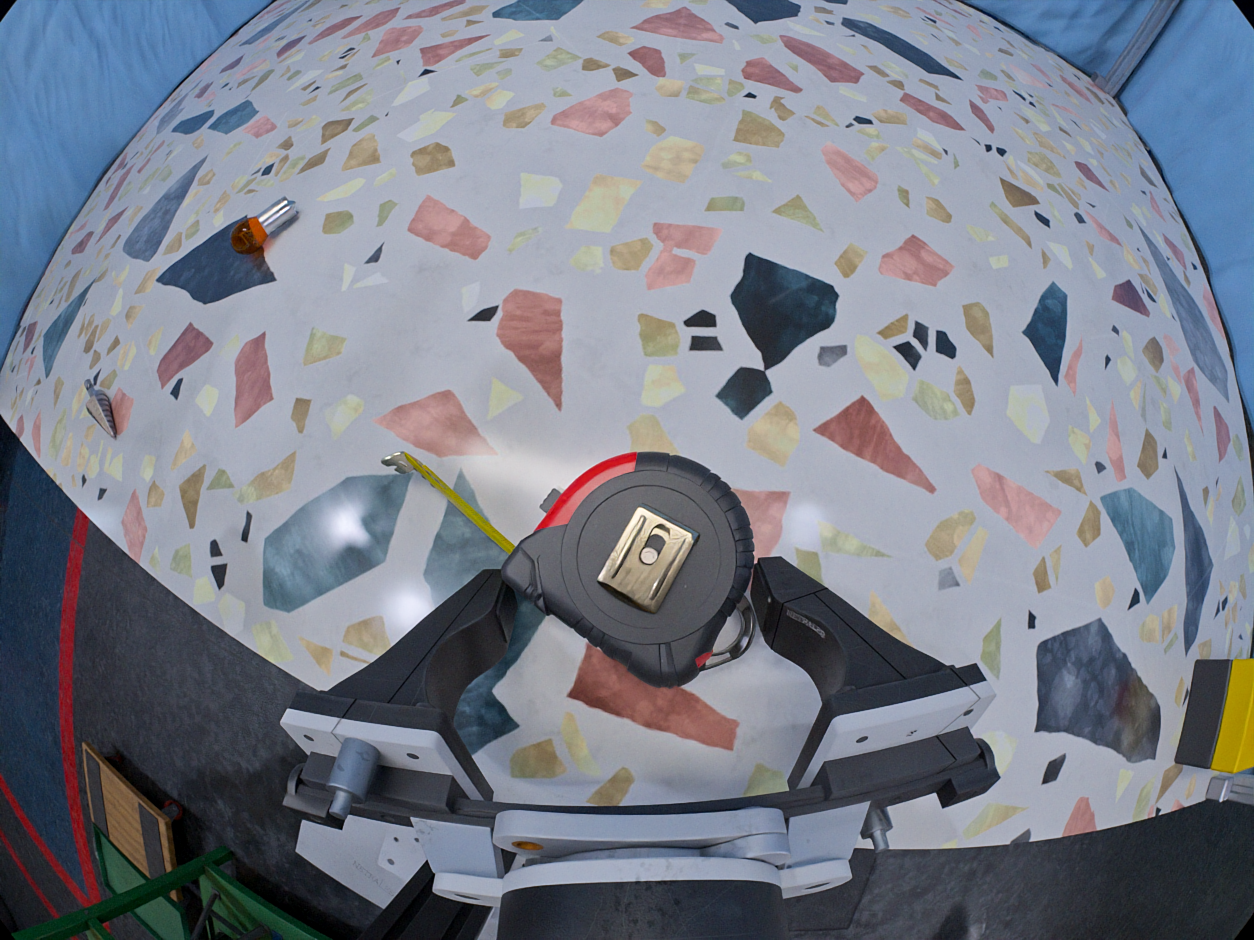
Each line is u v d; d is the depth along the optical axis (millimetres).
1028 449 176
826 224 207
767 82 240
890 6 292
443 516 177
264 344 201
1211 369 186
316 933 617
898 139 227
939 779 81
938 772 82
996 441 178
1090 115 264
